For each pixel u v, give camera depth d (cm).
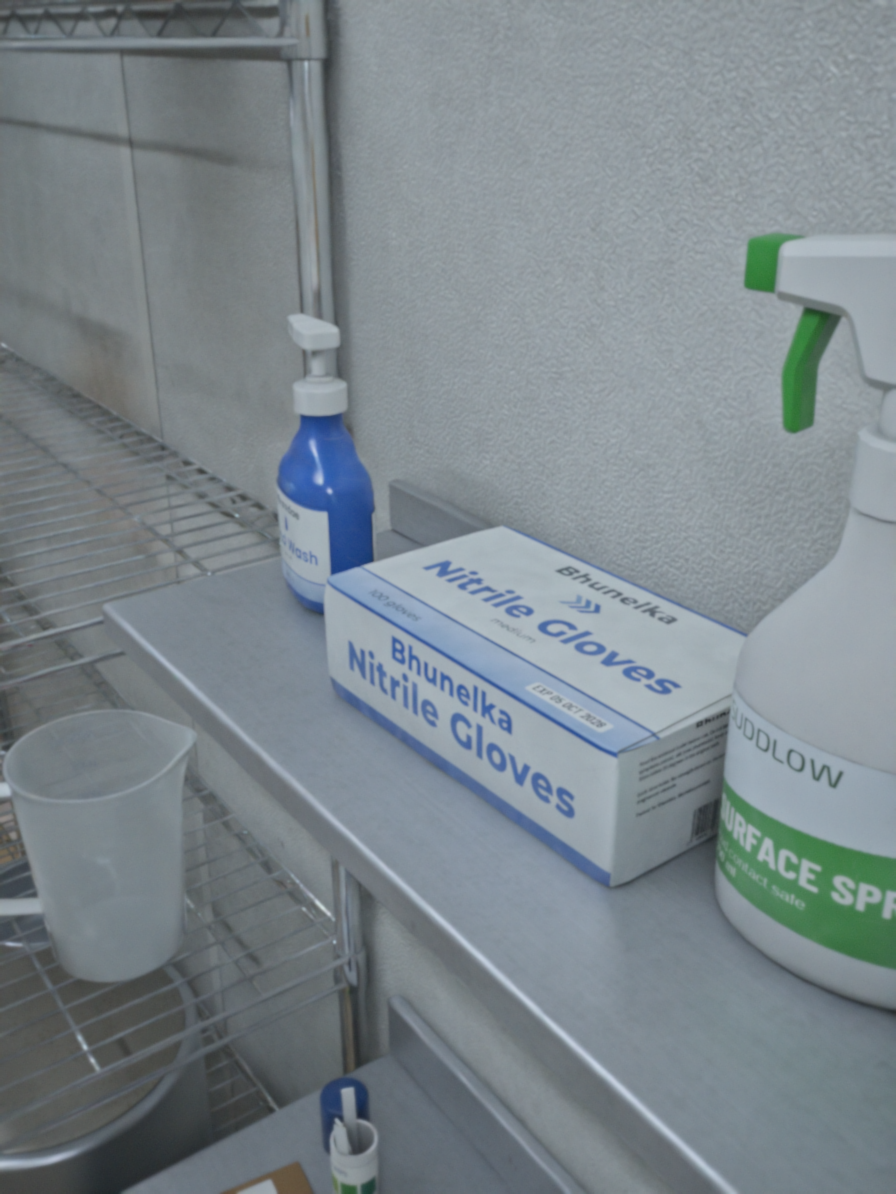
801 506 56.6
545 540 73.4
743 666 44.0
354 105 78.5
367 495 70.8
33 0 90.2
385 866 51.4
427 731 57.7
